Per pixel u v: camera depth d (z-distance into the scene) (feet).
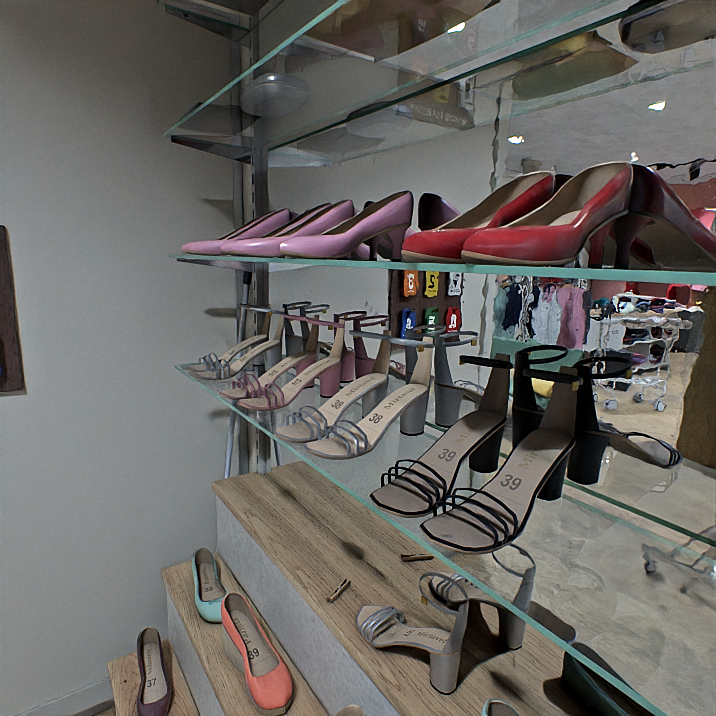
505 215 1.874
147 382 4.884
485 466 2.354
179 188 4.739
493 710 2.343
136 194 4.538
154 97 4.483
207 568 4.756
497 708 2.346
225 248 3.161
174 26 4.475
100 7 4.139
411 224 2.823
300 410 2.947
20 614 4.598
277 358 4.260
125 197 4.491
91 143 4.270
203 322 5.097
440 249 1.649
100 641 5.066
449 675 2.565
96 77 4.208
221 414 5.385
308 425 2.698
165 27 4.436
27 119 3.993
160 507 5.179
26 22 3.885
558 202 1.862
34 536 4.551
